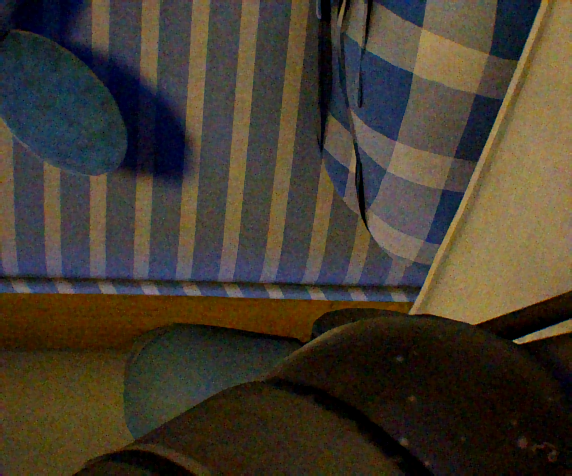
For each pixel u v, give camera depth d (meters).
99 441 0.838
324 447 0.084
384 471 0.083
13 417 0.848
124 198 0.714
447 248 0.463
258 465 0.082
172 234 0.731
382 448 0.085
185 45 0.664
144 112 0.683
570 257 0.419
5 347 0.896
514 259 0.435
